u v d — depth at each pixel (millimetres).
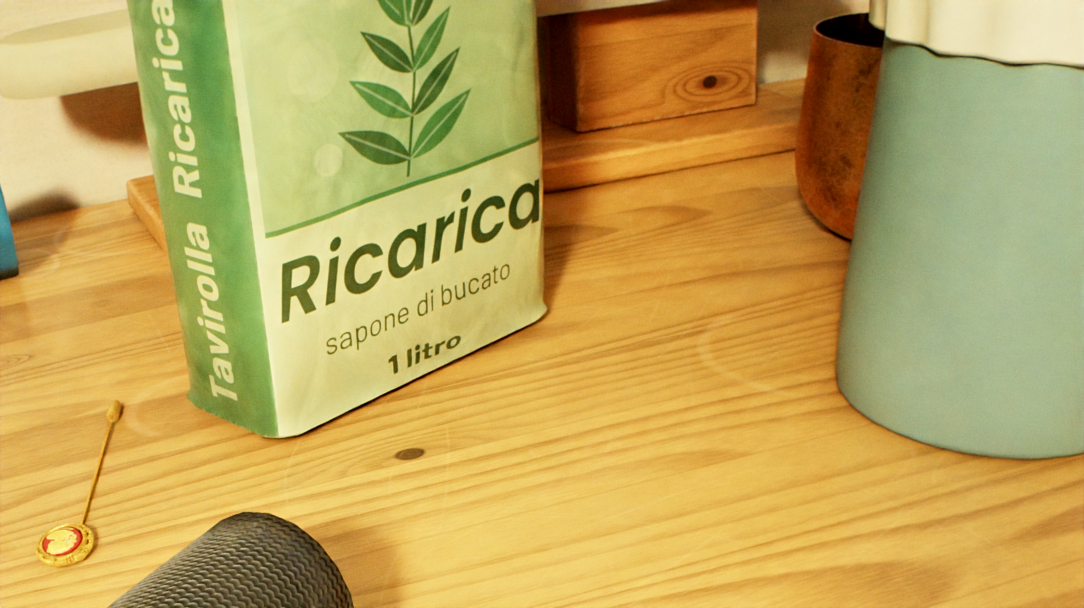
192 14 389
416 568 392
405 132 439
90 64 595
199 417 494
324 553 324
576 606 367
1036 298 371
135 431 492
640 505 406
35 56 591
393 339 475
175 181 434
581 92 678
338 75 414
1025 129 351
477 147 461
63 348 568
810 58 539
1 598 408
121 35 595
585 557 386
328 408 469
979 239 372
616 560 383
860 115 515
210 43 391
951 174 370
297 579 316
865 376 425
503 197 480
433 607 375
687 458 426
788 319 506
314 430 474
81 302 612
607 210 632
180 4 390
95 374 540
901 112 380
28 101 709
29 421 511
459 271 482
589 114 686
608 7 634
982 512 379
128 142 735
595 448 438
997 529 371
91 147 731
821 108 532
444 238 470
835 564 367
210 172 417
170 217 446
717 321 511
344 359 464
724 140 669
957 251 378
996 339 382
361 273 452
